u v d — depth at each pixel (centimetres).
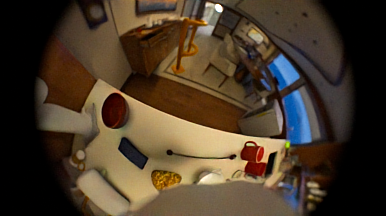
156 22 69.2
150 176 14.5
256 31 183.9
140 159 15.7
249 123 111.3
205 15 355.0
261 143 31.6
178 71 146.1
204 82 155.7
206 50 216.3
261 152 18.9
